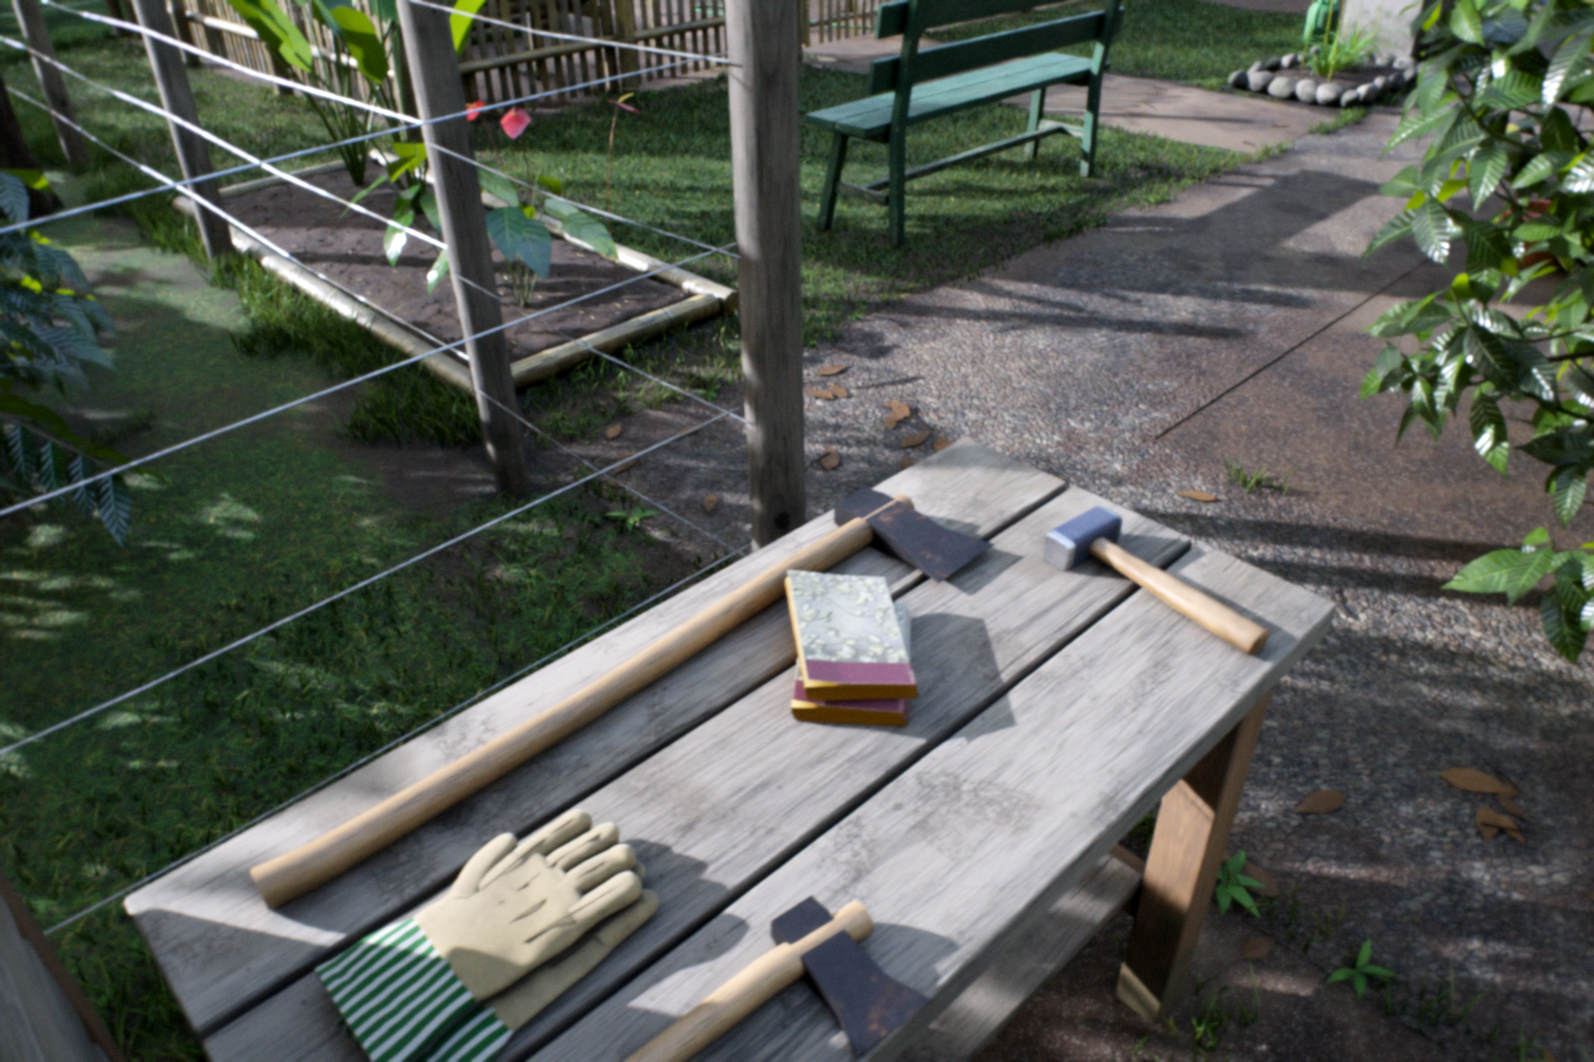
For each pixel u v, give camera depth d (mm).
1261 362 3298
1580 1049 1499
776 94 1539
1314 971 1625
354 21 3650
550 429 3038
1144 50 7011
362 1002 800
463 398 3015
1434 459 2829
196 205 3948
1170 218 4369
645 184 4776
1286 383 3191
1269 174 4842
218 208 3982
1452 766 1950
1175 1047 1533
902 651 1110
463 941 843
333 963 832
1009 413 3059
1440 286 3782
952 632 1192
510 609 2381
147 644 2301
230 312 3775
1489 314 2364
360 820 942
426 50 2156
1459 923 1680
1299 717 2063
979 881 923
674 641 1138
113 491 2296
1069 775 1019
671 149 5304
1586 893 1715
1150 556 1299
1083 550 1272
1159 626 1193
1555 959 1619
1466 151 2049
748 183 1607
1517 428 2957
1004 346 3414
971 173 4898
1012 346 3413
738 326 3564
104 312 2611
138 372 3400
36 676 2220
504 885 887
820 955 839
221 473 2878
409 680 2198
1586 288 2064
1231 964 1640
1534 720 2038
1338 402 3091
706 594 1255
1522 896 1716
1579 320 2771
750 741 1063
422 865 946
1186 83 6302
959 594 1246
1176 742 1050
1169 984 1504
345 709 2131
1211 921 1704
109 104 6551
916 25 3662
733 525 2630
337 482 2828
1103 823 971
